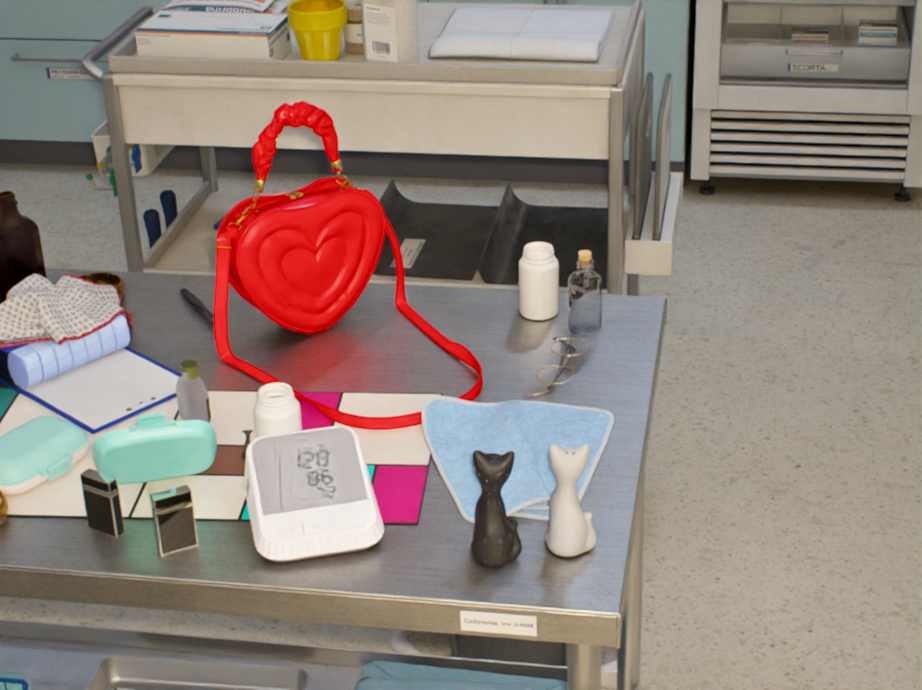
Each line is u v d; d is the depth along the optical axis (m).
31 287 1.996
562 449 1.542
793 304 4.032
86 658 2.426
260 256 1.912
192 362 1.799
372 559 1.582
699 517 3.233
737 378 3.717
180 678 2.361
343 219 1.955
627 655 2.263
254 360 1.946
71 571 1.583
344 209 1.950
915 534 3.158
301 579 1.557
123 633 2.437
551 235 3.206
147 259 3.112
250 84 2.847
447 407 1.801
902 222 4.440
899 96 4.331
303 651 2.394
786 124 4.474
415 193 4.729
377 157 4.826
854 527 3.186
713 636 2.905
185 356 1.961
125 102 2.917
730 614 2.959
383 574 1.560
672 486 3.334
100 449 1.626
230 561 1.587
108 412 1.838
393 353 1.950
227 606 1.570
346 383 1.890
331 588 1.543
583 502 1.657
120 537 1.629
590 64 2.851
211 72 2.863
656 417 3.577
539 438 1.764
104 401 1.861
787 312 3.995
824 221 4.463
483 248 3.163
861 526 3.188
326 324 1.998
